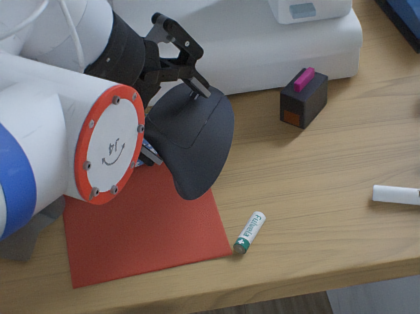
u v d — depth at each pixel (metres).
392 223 0.832
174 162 0.800
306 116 0.935
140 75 0.726
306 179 0.886
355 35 0.963
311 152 0.917
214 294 0.785
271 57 0.962
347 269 0.794
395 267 0.803
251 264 0.803
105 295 0.785
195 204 0.866
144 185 0.892
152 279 0.796
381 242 0.814
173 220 0.851
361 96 0.986
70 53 0.636
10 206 0.450
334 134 0.938
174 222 0.849
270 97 0.994
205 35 0.966
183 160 0.798
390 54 1.045
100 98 0.499
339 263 0.798
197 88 0.788
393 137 0.928
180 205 0.866
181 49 0.775
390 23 1.096
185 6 1.015
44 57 0.635
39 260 0.823
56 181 0.488
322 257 0.805
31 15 0.551
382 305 1.217
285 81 0.989
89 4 0.633
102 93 0.504
